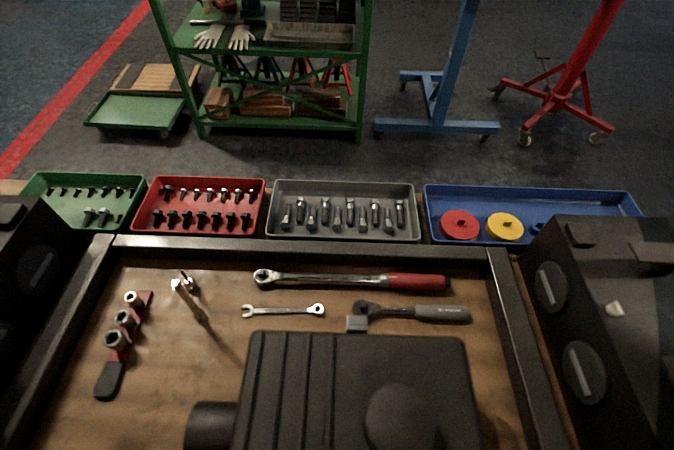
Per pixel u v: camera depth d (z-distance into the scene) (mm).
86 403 511
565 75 1991
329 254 629
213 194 759
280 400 395
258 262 661
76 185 768
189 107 1928
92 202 740
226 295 618
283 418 385
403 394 365
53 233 597
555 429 464
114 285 627
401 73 2307
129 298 580
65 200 742
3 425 458
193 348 561
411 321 594
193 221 713
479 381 537
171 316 593
